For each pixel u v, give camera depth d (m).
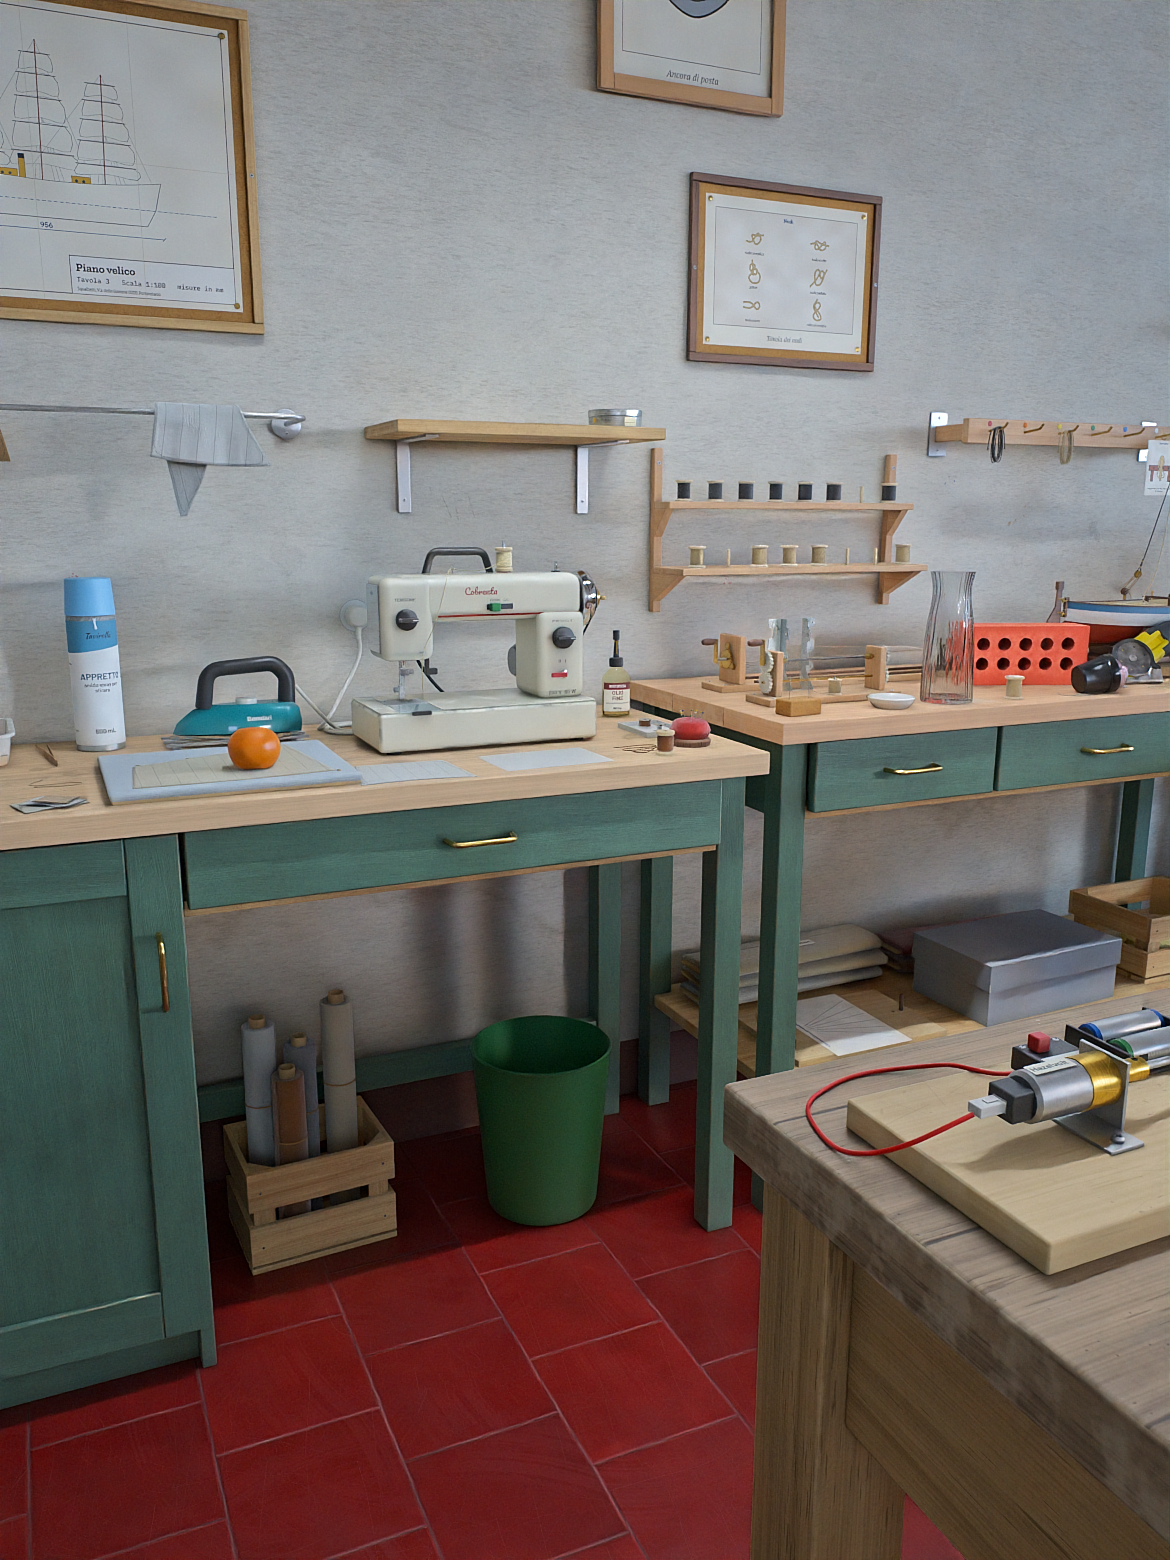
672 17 1.943
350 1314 1.692
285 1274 1.781
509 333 1.953
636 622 2.150
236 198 1.741
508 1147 1.870
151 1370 1.581
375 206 1.830
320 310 1.826
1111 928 2.362
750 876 2.361
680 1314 1.694
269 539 1.861
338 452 1.878
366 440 1.892
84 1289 1.482
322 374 1.846
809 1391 0.618
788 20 2.045
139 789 1.417
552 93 1.906
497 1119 1.868
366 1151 1.824
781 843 1.798
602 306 2.008
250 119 1.723
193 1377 1.568
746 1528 1.337
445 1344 1.632
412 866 1.543
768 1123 0.593
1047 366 2.415
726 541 2.192
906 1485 0.574
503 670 2.063
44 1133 1.425
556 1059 2.040
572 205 1.954
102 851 1.383
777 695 1.880
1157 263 2.480
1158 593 2.665
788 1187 0.581
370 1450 1.447
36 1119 1.418
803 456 2.224
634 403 2.066
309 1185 1.791
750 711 1.825
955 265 2.279
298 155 1.771
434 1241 1.863
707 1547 1.312
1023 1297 0.458
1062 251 2.375
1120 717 2.012
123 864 1.395
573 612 1.791
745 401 2.153
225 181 1.731
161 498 1.786
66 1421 1.492
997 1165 0.523
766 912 1.845
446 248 1.885
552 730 1.775
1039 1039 0.602
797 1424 0.631
